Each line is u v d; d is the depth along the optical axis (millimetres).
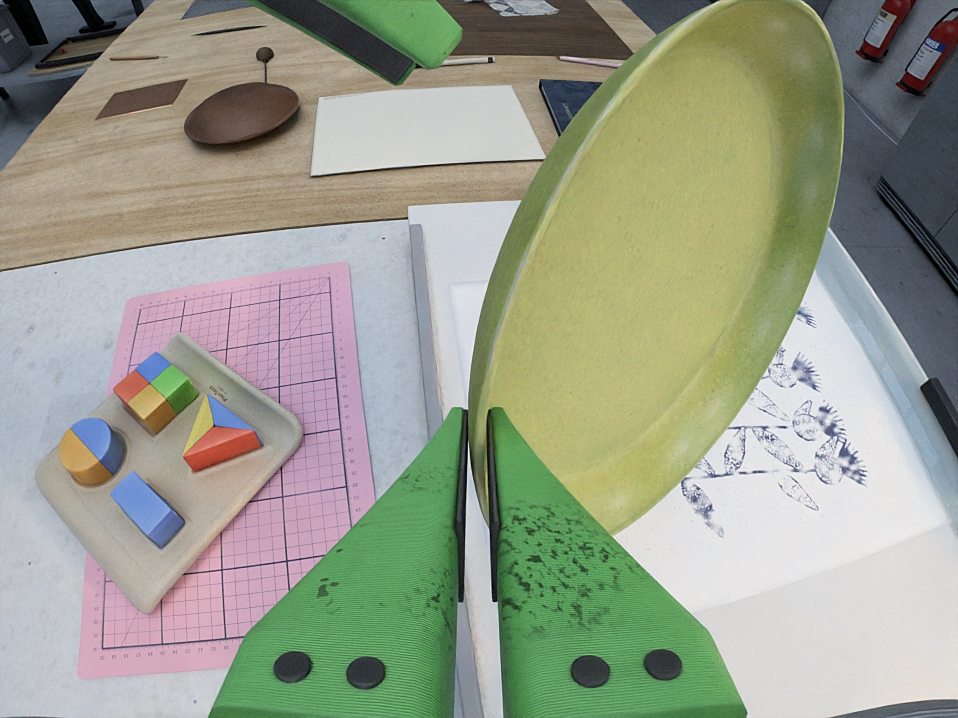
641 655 54
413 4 84
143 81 757
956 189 1597
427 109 693
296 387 425
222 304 471
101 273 489
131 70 788
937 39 2001
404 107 693
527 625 61
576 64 831
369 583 67
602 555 74
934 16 2112
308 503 369
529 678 53
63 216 542
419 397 431
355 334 464
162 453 365
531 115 709
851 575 318
